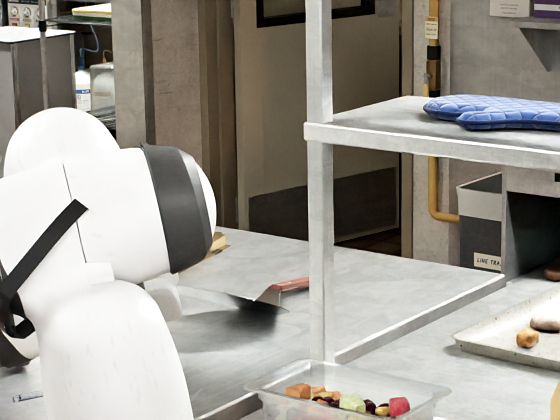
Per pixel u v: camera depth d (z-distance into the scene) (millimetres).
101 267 1193
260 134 6515
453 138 2288
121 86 6123
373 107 2557
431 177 5691
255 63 6432
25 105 7205
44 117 1302
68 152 1281
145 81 6056
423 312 2909
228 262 3267
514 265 4692
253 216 6563
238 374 2587
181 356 2681
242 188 6514
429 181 5699
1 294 1179
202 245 1225
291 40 6543
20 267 1180
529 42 5230
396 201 7130
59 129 1291
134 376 1160
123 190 1200
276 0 6670
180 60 6213
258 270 3203
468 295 3035
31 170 1225
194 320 2879
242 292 3051
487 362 2625
